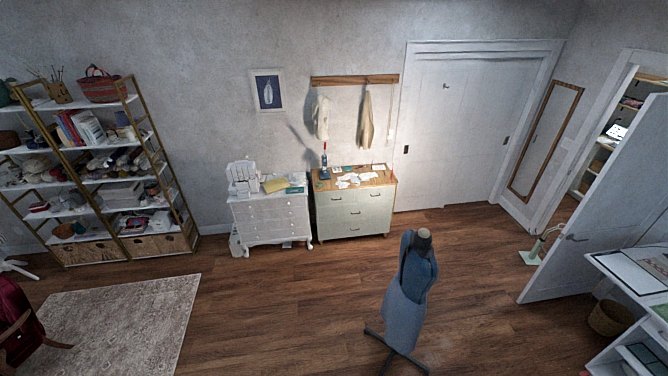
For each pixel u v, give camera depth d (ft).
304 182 9.256
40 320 8.138
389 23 7.901
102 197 8.438
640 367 5.773
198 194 10.131
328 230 10.290
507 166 11.754
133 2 6.692
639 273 5.991
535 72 9.748
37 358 7.256
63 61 7.135
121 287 9.118
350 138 9.830
